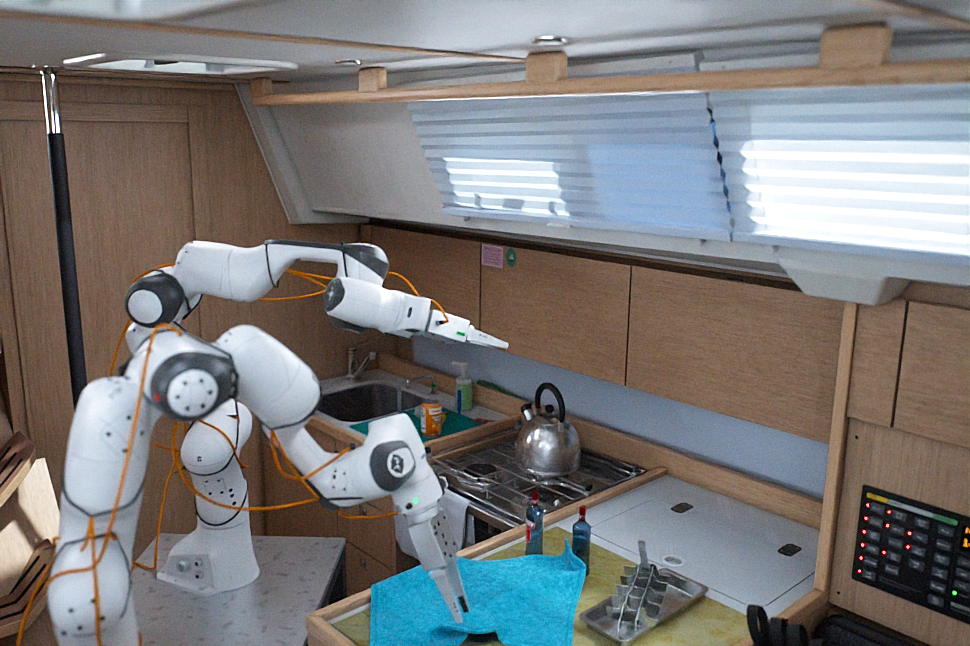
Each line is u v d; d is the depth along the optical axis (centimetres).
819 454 212.7
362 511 260.9
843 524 170.0
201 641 166.0
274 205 294.6
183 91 266.5
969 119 119.5
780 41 132.5
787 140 143.0
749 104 144.8
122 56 165.7
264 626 171.4
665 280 218.8
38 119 239.3
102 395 119.0
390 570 254.4
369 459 144.3
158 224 268.5
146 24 118.9
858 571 168.5
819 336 189.7
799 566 186.9
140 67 200.6
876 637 164.3
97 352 262.5
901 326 154.4
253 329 130.3
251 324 296.5
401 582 174.3
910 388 154.7
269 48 155.2
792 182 146.3
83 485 119.5
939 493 155.2
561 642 156.8
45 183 244.3
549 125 183.7
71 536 126.2
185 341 124.7
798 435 196.9
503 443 263.9
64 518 125.4
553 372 278.8
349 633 159.5
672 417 245.2
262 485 310.7
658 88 135.4
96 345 262.0
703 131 154.8
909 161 129.5
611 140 172.2
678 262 228.2
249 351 127.5
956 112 119.7
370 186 258.3
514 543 195.8
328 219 301.3
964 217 127.1
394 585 173.1
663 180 168.4
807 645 145.4
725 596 174.4
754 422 205.1
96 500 120.0
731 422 230.6
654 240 180.5
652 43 138.3
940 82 103.5
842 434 165.0
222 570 183.5
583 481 243.2
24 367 248.1
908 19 105.5
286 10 105.3
